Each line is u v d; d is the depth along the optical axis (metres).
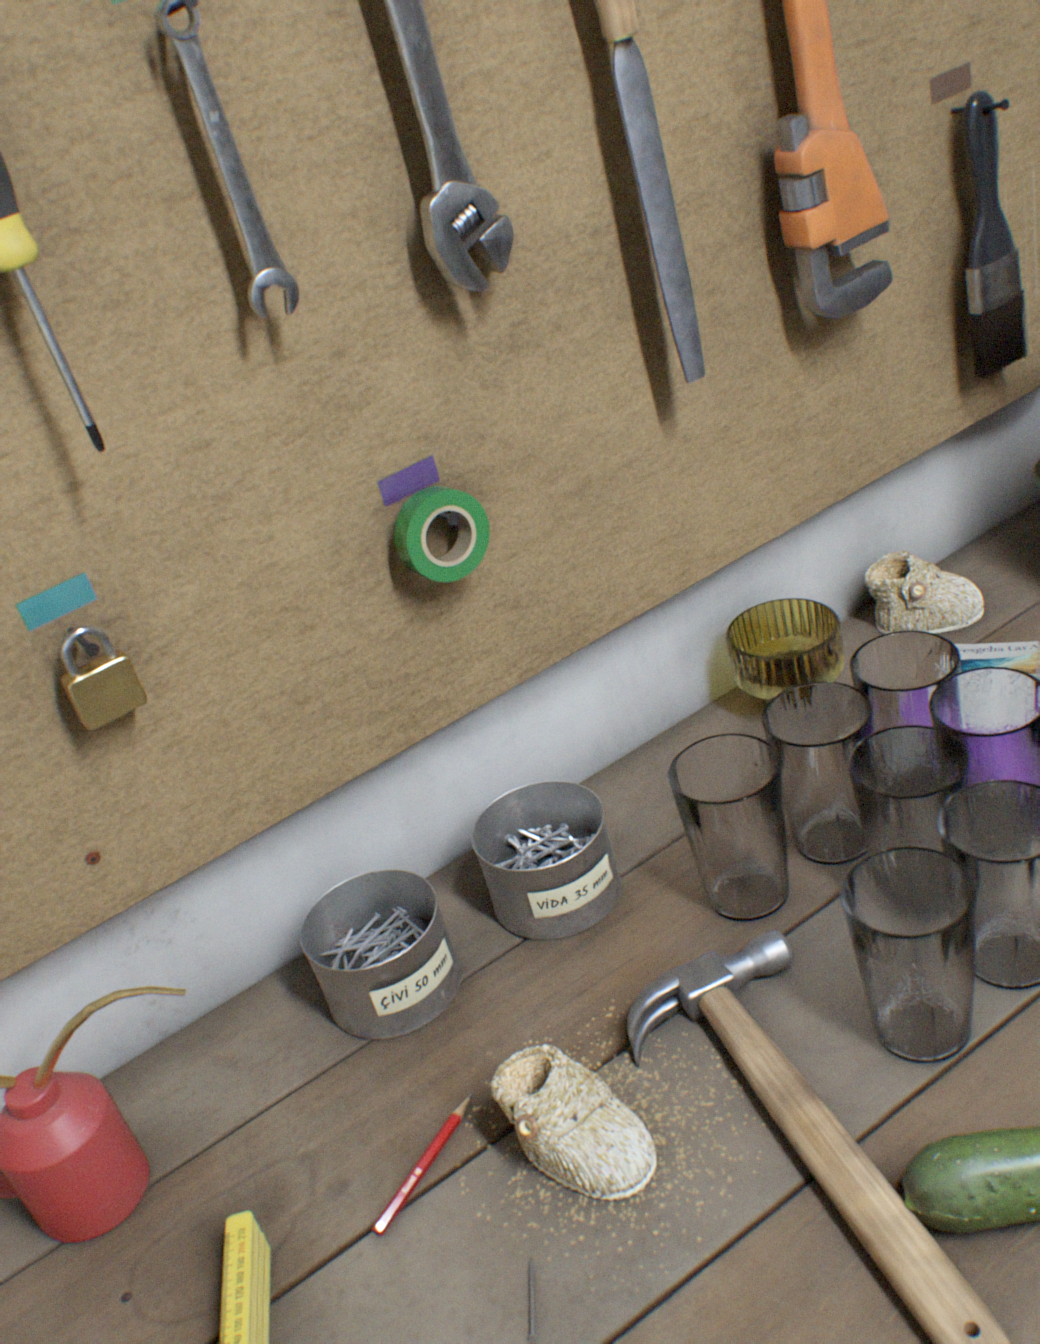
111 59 0.737
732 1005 0.889
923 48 1.039
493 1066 0.922
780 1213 0.783
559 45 0.876
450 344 0.908
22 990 0.945
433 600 0.972
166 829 0.919
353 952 1.008
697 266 0.996
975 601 1.206
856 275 1.022
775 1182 0.801
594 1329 0.752
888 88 1.034
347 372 0.875
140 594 0.851
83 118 0.739
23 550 0.803
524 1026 0.945
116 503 0.823
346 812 1.042
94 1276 0.856
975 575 1.278
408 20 0.782
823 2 0.923
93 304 0.776
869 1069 0.851
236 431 0.848
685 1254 0.776
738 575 1.180
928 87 1.056
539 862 1.043
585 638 1.061
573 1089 0.821
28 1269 0.872
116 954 0.975
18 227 0.696
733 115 0.967
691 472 1.061
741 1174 0.811
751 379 1.061
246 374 0.839
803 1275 0.749
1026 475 1.347
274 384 0.851
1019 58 1.097
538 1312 0.768
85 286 0.770
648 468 1.036
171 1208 0.886
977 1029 0.857
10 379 0.766
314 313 0.849
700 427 1.050
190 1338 0.805
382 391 0.893
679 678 1.185
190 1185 0.898
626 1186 0.808
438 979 0.961
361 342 0.873
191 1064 0.989
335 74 0.805
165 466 0.831
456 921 1.050
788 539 1.198
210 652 0.891
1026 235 1.173
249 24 0.769
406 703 0.990
